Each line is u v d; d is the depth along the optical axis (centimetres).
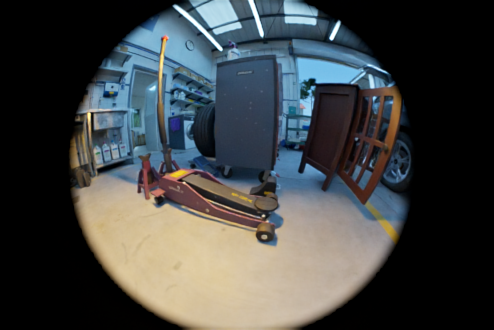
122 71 89.3
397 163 49.3
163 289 15.8
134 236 30.4
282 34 229.3
